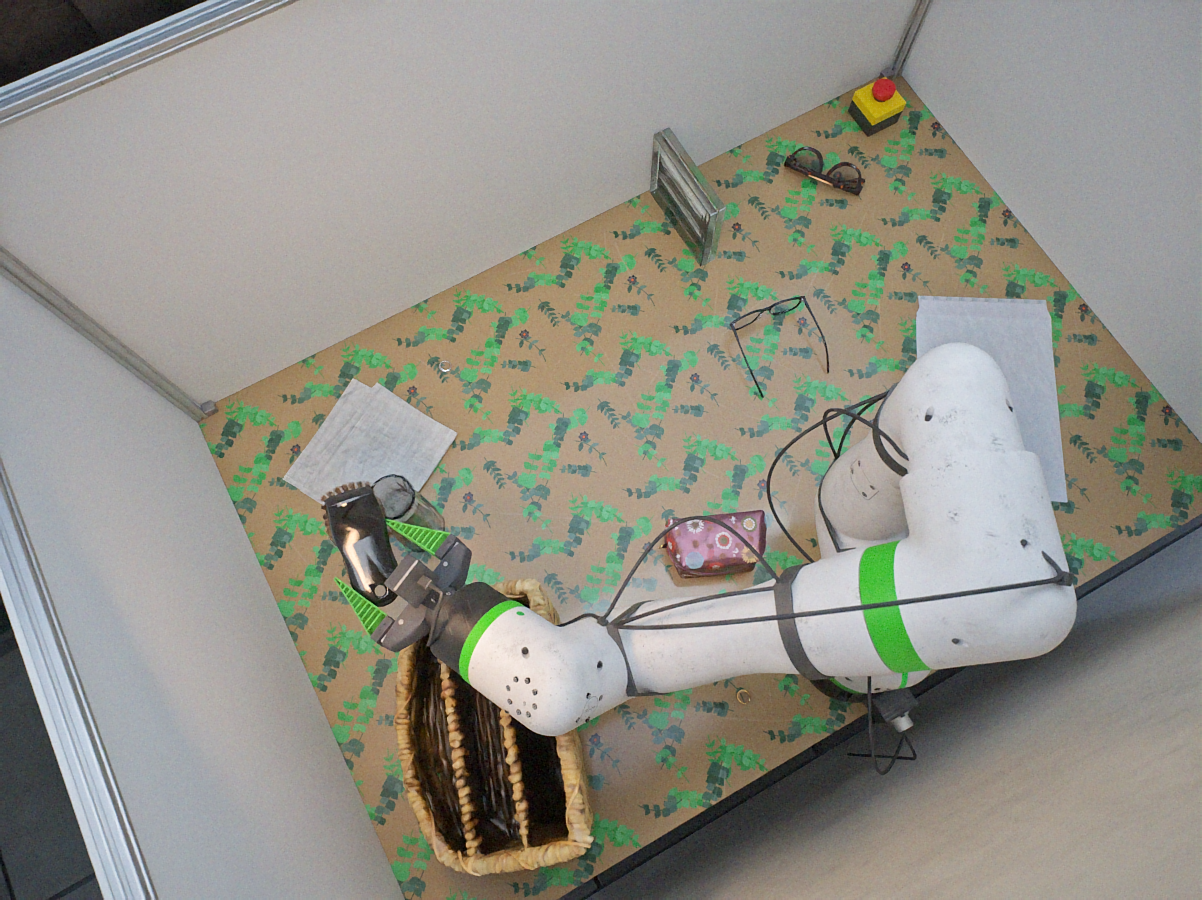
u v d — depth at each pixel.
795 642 0.857
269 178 1.134
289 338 1.464
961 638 0.769
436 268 1.502
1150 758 0.882
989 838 0.917
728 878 1.412
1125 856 0.705
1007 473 0.772
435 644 0.974
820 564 0.877
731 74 1.445
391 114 1.144
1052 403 1.484
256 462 1.485
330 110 1.088
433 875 1.286
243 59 0.966
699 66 1.384
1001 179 1.582
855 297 1.554
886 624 0.800
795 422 1.486
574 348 1.536
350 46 1.021
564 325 1.550
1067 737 1.112
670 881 1.661
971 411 0.801
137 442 1.176
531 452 1.479
